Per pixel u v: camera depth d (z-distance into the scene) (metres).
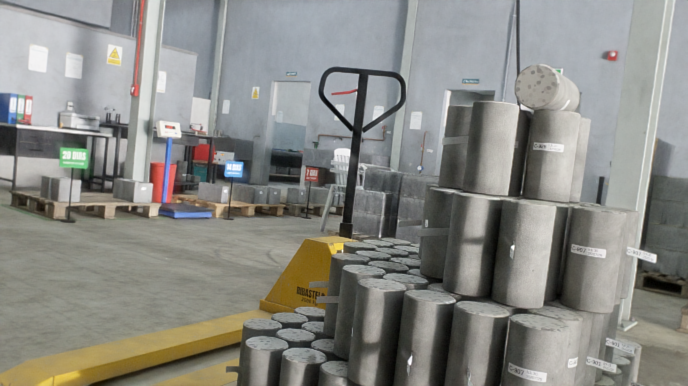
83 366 1.848
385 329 1.197
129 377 2.017
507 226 1.166
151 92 6.684
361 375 1.208
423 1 10.421
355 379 1.216
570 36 8.875
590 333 1.285
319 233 6.195
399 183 5.378
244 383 1.388
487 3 9.691
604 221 1.170
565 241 1.319
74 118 7.447
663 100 8.104
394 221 5.402
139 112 6.511
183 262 3.984
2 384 1.737
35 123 7.468
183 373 2.103
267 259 4.428
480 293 1.207
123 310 2.765
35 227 4.675
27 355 2.107
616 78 8.474
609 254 1.175
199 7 14.147
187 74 9.102
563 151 1.325
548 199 1.332
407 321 1.153
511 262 1.156
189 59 9.095
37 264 3.469
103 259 3.800
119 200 5.848
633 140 3.472
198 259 4.140
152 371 2.090
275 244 5.163
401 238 5.100
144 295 3.062
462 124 1.444
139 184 5.815
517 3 1.859
